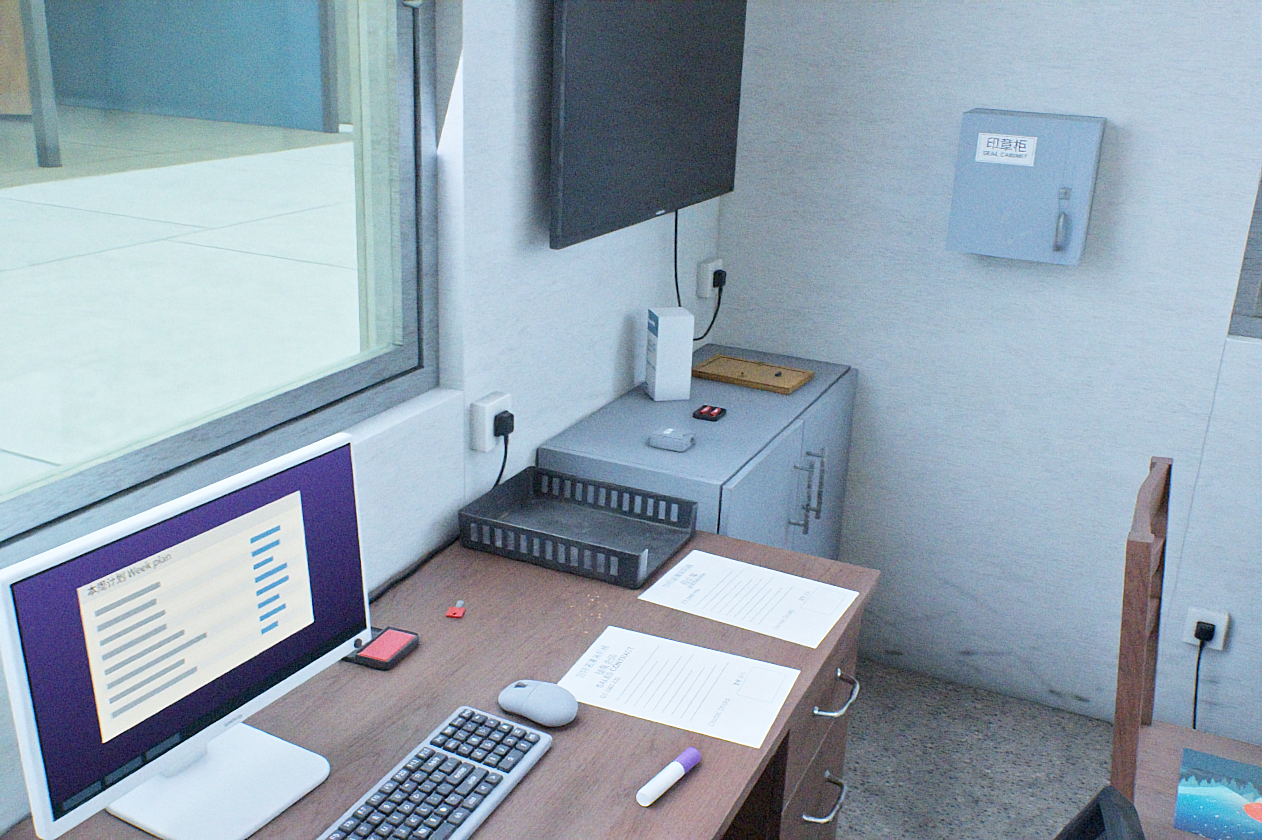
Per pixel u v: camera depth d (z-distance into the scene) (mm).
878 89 2835
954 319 2910
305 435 1803
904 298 2947
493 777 1446
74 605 1182
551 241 2173
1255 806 1974
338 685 1659
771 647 1807
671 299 2892
